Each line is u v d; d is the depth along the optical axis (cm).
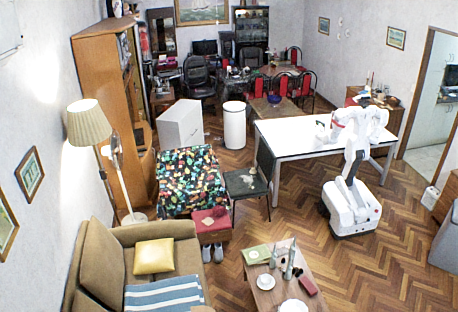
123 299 192.4
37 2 162.4
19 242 122.0
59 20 204.7
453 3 264.7
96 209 261.4
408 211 322.6
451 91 443.3
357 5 445.2
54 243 161.3
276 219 323.7
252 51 603.8
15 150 131.8
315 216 325.3
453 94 427.8
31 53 156.1
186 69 536.0
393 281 242.9
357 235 289.4
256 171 319.5
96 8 329.4
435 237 267.9
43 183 160.7
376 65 432.5
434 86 381.8
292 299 183.6
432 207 313.8
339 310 224.0
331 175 391.6
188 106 411.5
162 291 198.0
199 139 448.2
